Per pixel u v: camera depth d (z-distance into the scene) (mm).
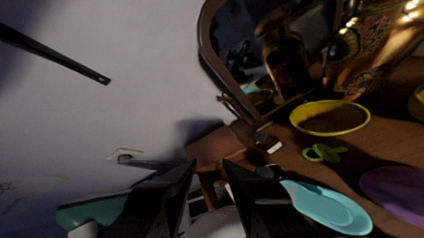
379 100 207
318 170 199
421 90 151
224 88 293
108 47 168
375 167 165
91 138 286
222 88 291
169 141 400
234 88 203
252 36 151
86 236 186
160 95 253
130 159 391
